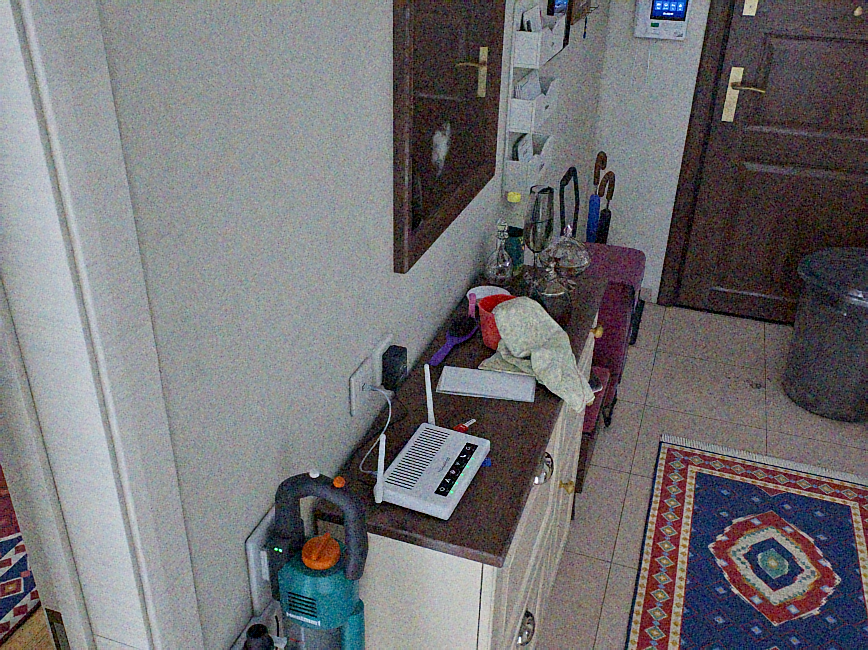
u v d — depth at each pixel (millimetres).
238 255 987
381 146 1357
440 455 1414
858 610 2380
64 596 943
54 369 789
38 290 746
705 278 3953
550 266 1802
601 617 2339
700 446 3045
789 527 2675
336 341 1323
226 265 965
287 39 1007
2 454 879
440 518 1319
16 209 710
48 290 742
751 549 2583
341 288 1304
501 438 1511
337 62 1148
